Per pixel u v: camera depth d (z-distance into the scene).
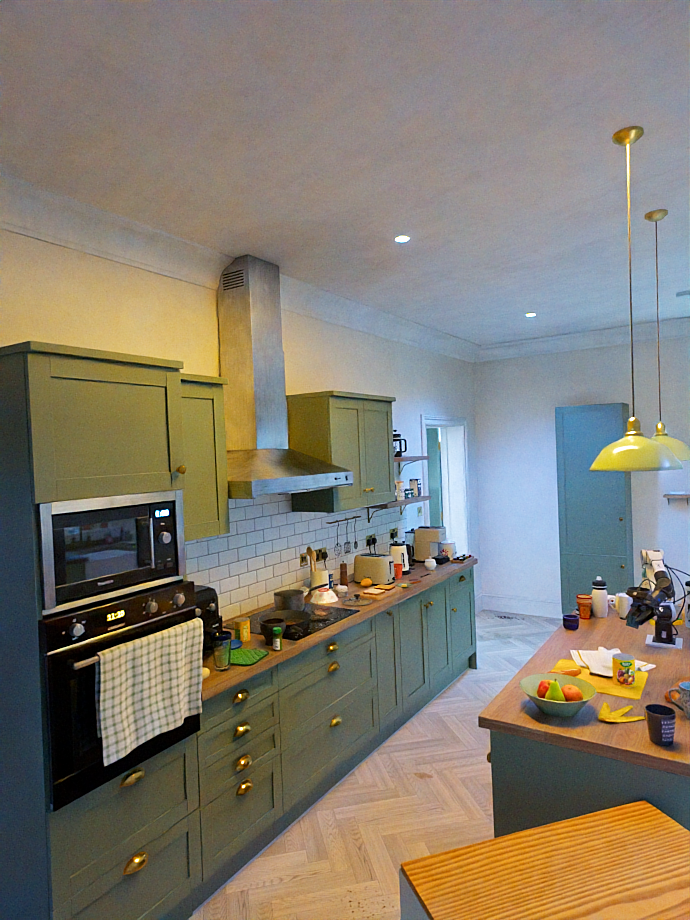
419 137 2.074
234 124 1.948
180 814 2.284
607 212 2.829
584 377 5.995
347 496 3.803
